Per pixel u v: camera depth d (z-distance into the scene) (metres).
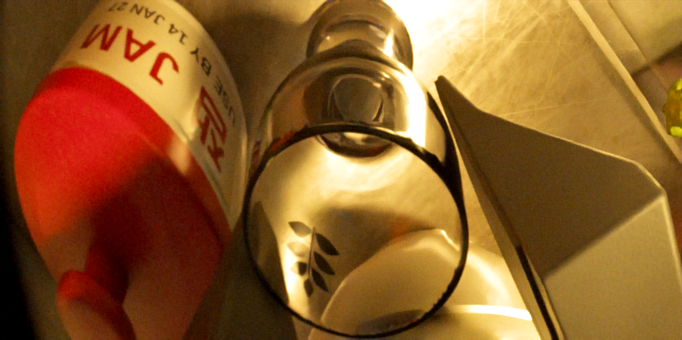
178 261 0.108
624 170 0.081
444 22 0.174
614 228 0.073
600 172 0.083
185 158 0.108
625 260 0.074
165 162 0.101
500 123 0.107
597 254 0.072
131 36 0.111
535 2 0.181
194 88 0.125
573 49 0.194
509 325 0.152
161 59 0.116
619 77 0.208
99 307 0.082
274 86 0.164
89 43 0.099
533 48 0.189
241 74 0.158
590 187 0.081
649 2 0.261
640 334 0.079
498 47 0.184
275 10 0.153
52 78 0.084
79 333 0.081
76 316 0.079
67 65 0.090
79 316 0.080
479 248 0.187
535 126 0.203
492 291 0.158
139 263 0.103
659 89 0.290
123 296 0.099
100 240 0.095
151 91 0.106
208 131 0.125
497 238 0.117
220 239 0.116
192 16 0.140
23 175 0.082
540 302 0.081
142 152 0.097
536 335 0.155
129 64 0.104
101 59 0.097
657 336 0.080
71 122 0.085
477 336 0.142
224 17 0.148
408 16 0.169
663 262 0.077
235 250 0.106
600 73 0.202
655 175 0.235
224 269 0.100
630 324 0.078
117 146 0.092
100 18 0.110
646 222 0.074
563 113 0.205
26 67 0.118
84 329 0.082
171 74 0.117
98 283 0.085
